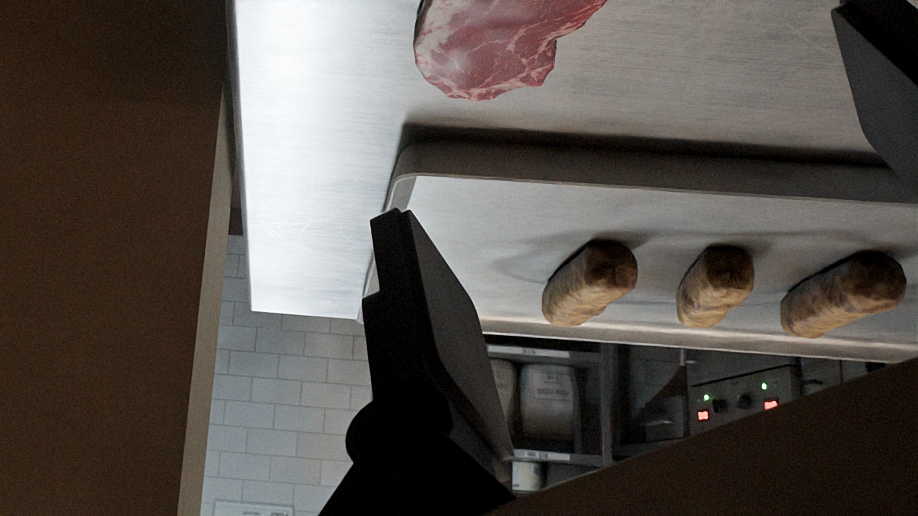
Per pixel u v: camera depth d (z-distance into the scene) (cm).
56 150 33.4
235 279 388.8
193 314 31.9
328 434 372.0
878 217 38.9
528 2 23.1
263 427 372.2
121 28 34.8
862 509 8.6
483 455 14.4
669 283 52.8
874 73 13.8
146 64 34.4
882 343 63.4
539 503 10.6
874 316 56.7
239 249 392.4
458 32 25.0
